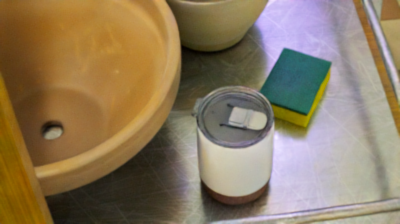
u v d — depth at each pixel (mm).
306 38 898
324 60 844
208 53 889
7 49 838
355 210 668
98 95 839
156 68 766
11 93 841
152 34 780
